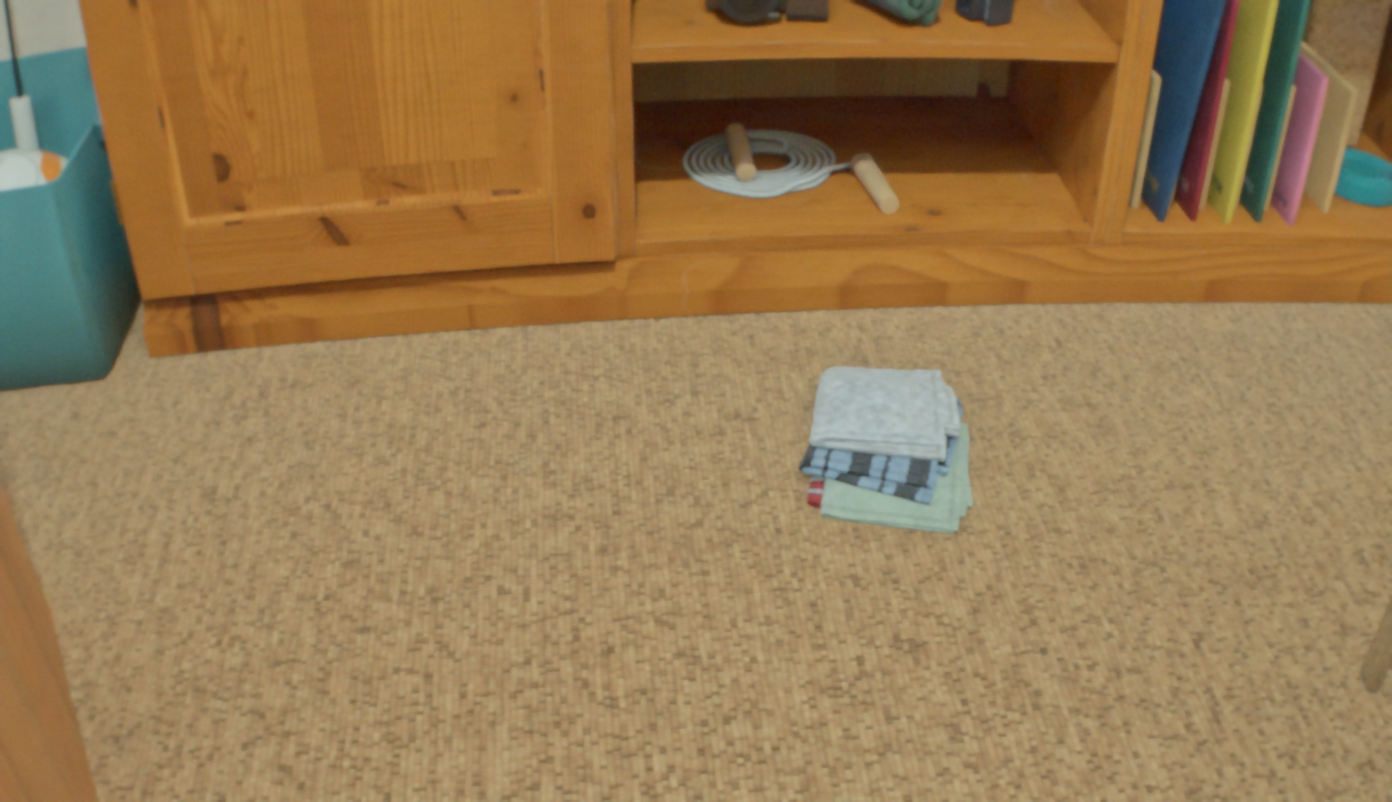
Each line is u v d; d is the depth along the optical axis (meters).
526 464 1.274
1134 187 1.490
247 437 1.296
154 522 1.202
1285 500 1.274
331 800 0.984
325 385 1.361
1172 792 1.015
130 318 1.435
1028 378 1.401
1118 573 1.191
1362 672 1.106
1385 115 1.667
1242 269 1.507
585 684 1.079
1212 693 1.090
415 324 1.421
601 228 1.368
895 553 1.200
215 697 1.052
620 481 1.260
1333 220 1.524
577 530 1.210
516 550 1.188
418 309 1.409
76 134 1.552
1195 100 1.383
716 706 1.067
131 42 1.148
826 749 1.039
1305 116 1.428
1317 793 1.015
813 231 1.431
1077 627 1.141
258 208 1.301
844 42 1.293
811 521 1.227
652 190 1.490
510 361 1.396
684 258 1.422
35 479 1.244
